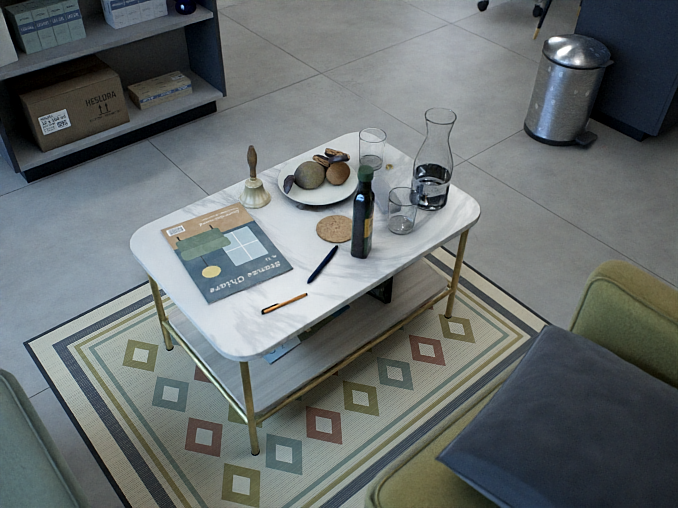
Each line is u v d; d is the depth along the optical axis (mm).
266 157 2526
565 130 2576
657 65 2451
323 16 3499
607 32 2547
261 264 1478
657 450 977
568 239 2213
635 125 2627
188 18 2408
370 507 1102
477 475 1017
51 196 2319
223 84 2661
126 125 2487
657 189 2432
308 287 1436
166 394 1715
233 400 1561
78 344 1830
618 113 2661
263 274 1455
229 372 1597
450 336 1882
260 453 1596
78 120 2360
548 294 2021
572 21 3524
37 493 1071
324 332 1697
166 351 1819
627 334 1250
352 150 1830
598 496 934
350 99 2865
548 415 1011
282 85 2942
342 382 1756
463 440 1040
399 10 3580
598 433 988
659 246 2197
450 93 2924
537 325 1921
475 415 1213
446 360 1818
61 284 2005
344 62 3118
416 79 3011
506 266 2109
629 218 2303
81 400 1696
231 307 1387
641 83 2530
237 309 1383
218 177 2424
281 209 1632
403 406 1705
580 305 1334
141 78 2687
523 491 972
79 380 1741
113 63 2570
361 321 1727
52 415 1667
